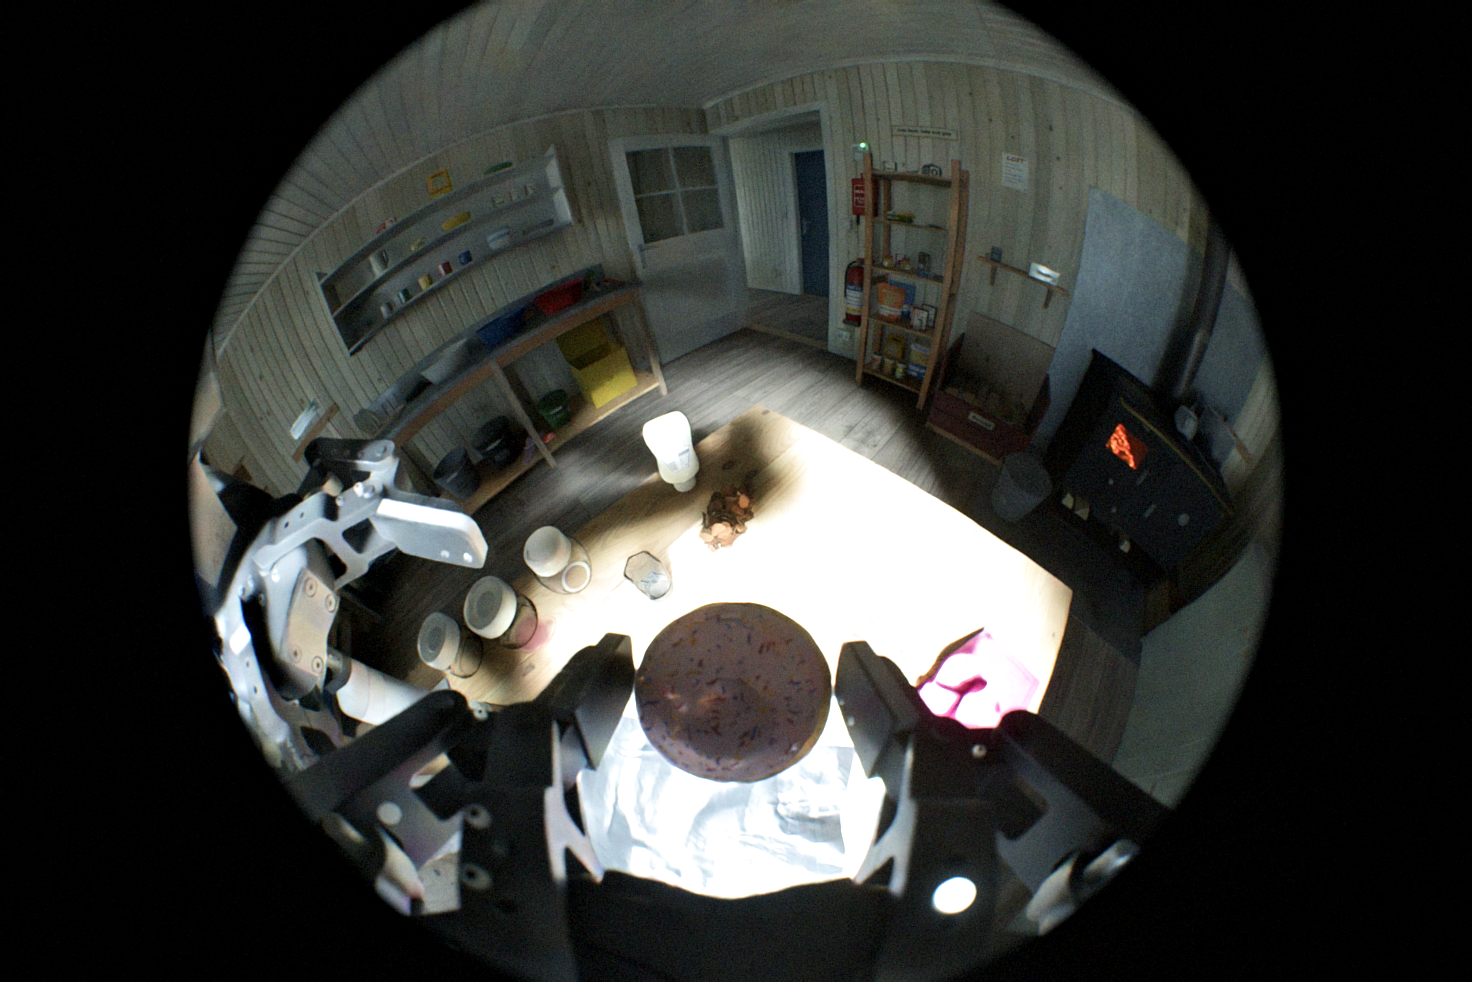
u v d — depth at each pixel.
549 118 0.794
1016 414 1.327
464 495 1.549
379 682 0.172
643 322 1.785
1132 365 0.634
